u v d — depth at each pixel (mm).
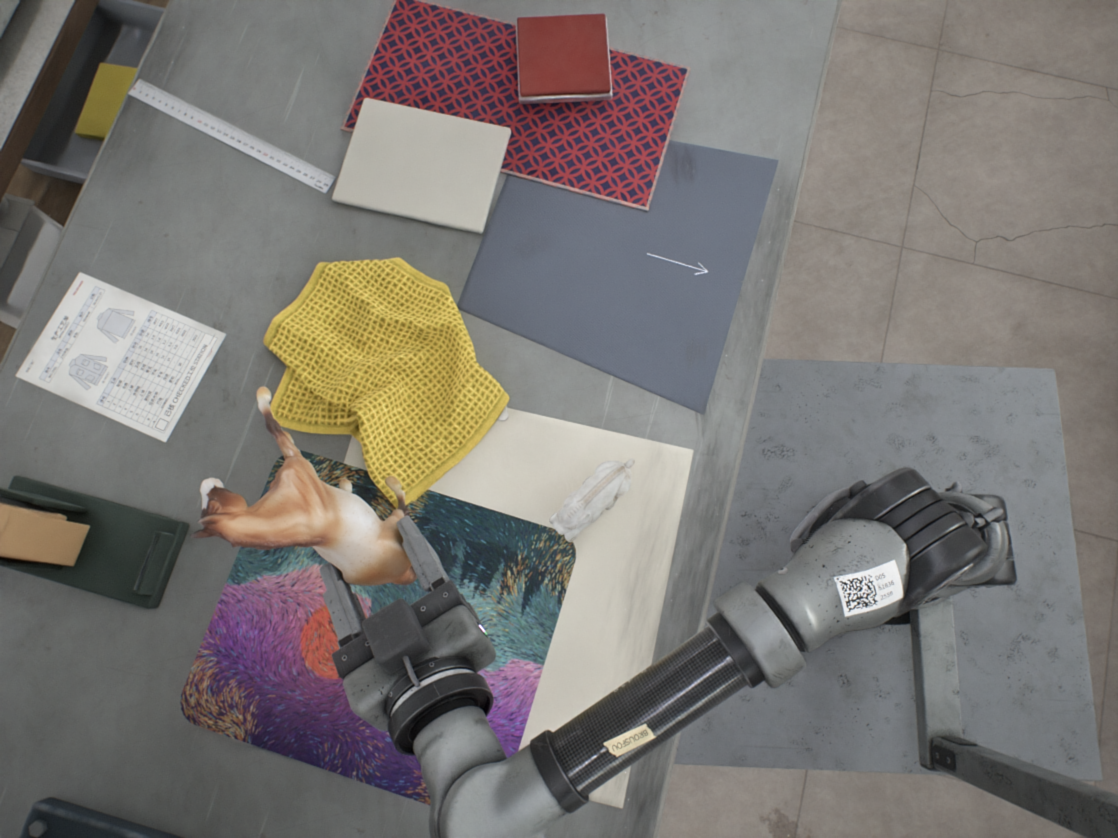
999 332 1723
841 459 984
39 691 837
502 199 974
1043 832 1483
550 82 962
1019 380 1008
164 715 831
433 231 965
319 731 825
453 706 481
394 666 492
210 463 896
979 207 1796
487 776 440
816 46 1027
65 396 915
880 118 1852
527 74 965
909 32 1909
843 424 995
